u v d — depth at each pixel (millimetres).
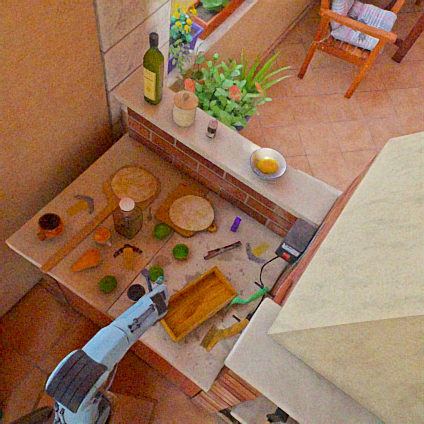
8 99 1470
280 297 1137
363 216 1102
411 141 1236
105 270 1704
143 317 1174
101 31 1658
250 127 3658
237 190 1813
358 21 3662
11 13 1299
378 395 922
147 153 1988
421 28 3944
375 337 847
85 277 1680
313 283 1024
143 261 1744
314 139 3700
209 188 1938
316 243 1275
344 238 1081
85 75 1738
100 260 1677
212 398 1872
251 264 1809
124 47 1832
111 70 1846
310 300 984
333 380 965
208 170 1831
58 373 926
